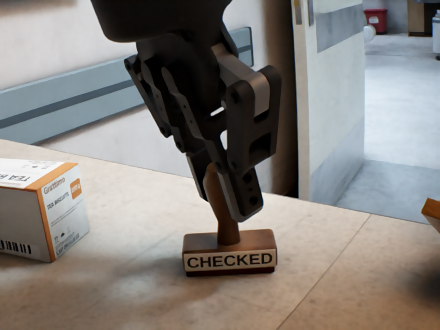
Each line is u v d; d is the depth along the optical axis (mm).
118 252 365
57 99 1227
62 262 360
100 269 344
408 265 289
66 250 377
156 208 430
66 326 285
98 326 282
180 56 252
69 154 612
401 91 4228
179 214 413
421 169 2542
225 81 237
